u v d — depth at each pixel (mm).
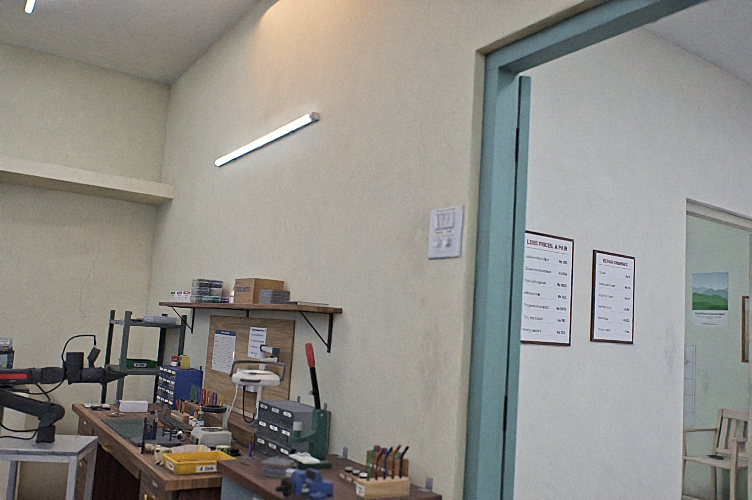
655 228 3540
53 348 4431
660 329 3510
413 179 2176
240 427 2739
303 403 2620
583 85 3277
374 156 2399
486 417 1845
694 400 5941
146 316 4010
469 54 2009
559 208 3120
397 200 2240
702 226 6089
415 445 1997
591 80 3314
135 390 4710
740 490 5509
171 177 4652
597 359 3208
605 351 3245
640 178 3492
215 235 3729
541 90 3102
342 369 2404
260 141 3240
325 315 2558
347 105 2617
